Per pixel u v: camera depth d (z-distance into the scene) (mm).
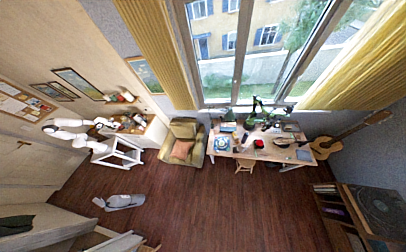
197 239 1454
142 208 1795
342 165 1459
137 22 777
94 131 2502
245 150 1332
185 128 1687
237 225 1466
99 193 2082
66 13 833
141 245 1408
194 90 1318
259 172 1807
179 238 1492
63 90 1743
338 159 1514
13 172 1778
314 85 958
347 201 1044
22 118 1822
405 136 961
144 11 715
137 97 1551
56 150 2216
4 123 1680
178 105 1525
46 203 2069
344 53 743
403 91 885
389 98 944
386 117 1082
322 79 912
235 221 1494
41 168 2050
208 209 1629
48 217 1597
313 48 812
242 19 738
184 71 1046
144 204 1826
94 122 1362
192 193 1797
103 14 799
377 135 1139
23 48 1175
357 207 970
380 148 1111
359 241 943
